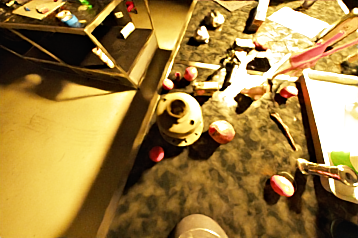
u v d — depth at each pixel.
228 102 0.367
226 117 0.346
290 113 0.333
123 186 0.290
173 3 2.318
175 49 0.501
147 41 1.340
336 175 0.198
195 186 0.277
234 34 0.511
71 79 1.614
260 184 0.266
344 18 0.364
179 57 0.477
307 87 0.337
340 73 0.376
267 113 0.340
